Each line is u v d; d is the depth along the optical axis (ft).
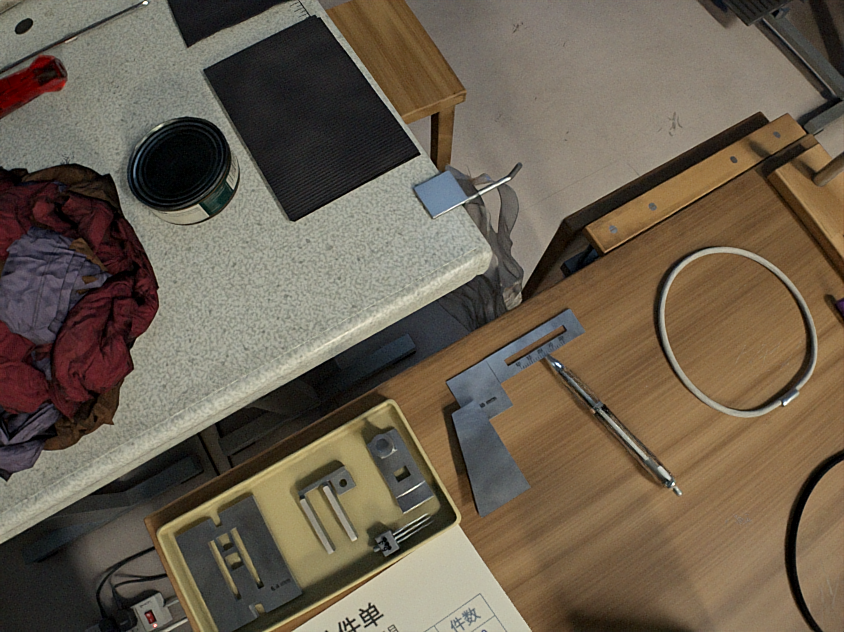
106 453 1.061
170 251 1.199
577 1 4.661
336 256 1.190
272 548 1.040
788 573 1.028
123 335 1.025
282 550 1.054
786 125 1.382
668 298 1.223
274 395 2.654
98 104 1.339
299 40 1.361
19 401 0.920
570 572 1.045
